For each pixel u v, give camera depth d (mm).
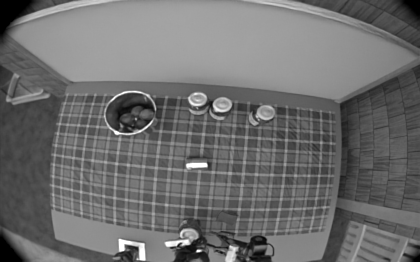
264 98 1105
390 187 821
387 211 786
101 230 922
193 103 892
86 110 1030
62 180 952
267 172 1038
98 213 939
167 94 1075
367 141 1090
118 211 951
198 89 1090
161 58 807
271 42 638
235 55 759
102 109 1037
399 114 826
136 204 966
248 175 1030
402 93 795
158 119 1023
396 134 844
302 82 955
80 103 1034
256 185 1023
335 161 1073
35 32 481
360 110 1182
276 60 767
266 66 831
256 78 970
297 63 768
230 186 1015
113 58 791
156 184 992
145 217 957
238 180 1022
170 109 1061
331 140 1091
